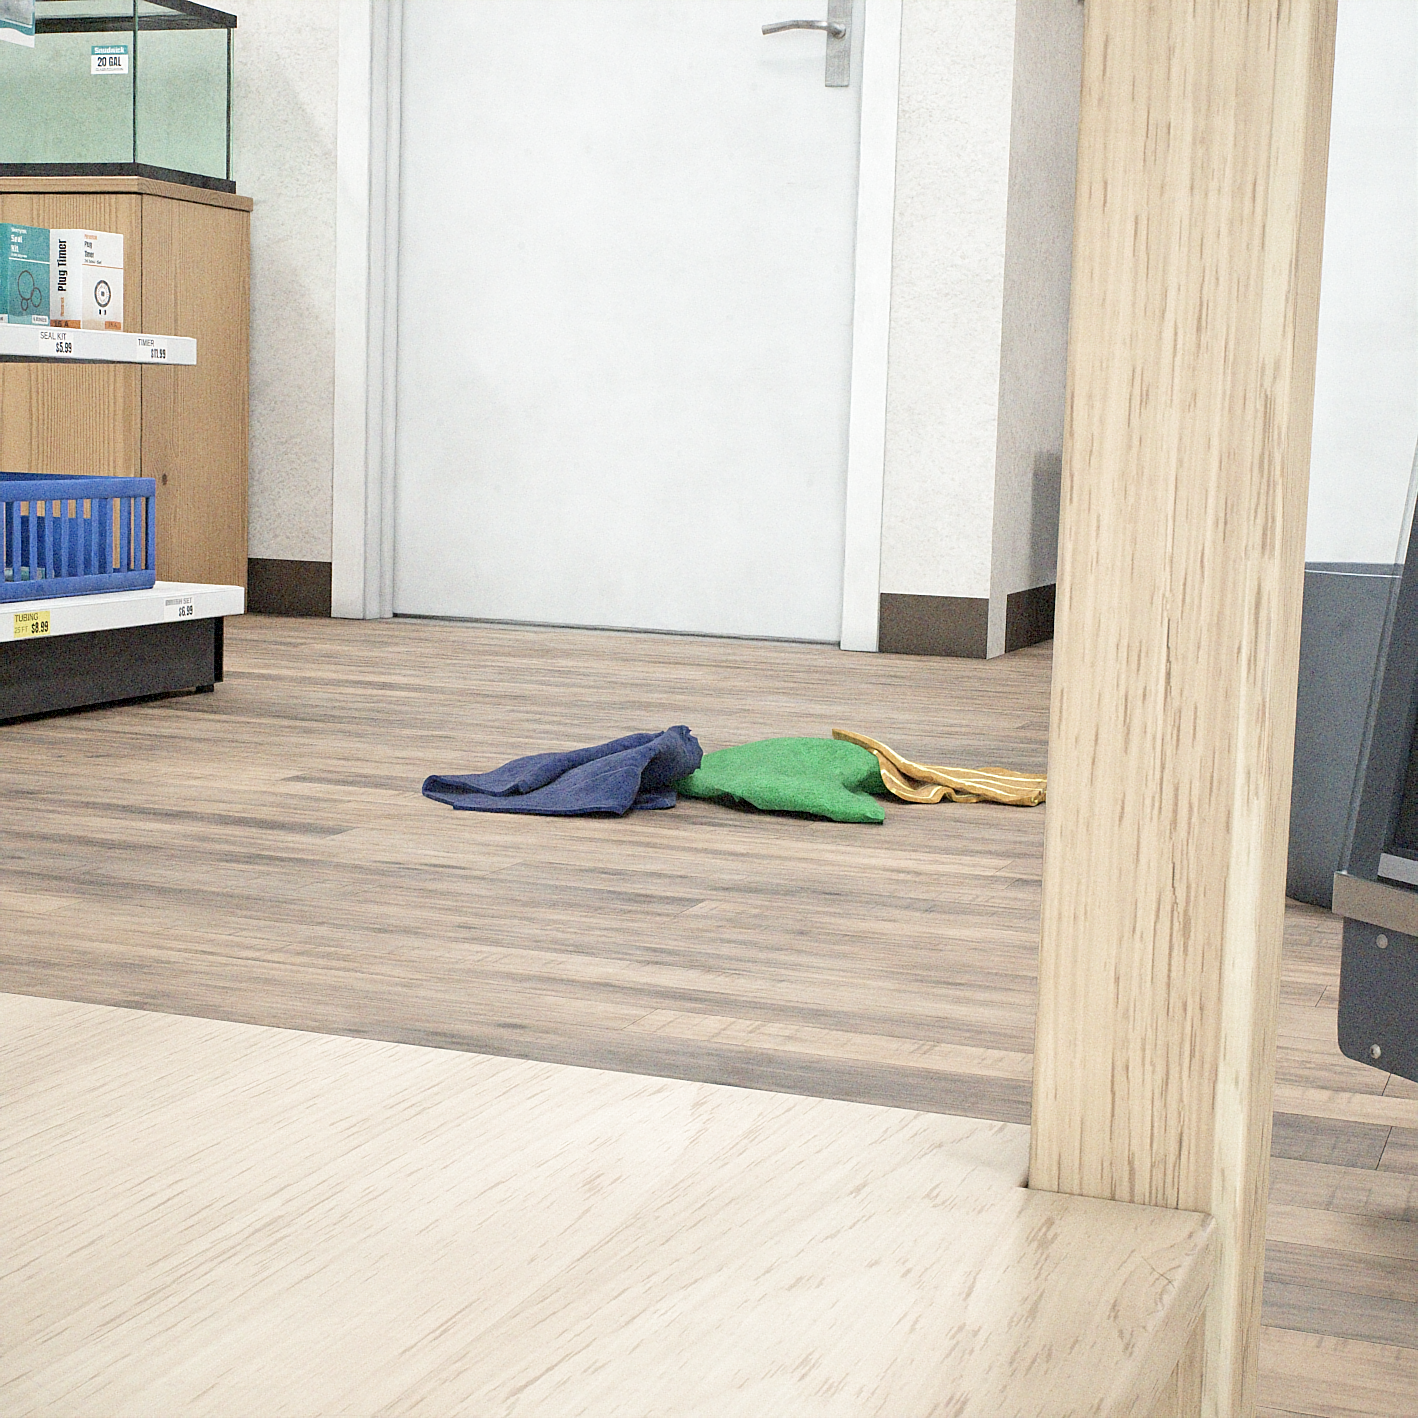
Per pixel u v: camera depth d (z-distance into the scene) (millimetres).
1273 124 538
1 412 4195
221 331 4333
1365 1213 1212
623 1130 614
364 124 4333
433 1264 514
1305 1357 1020
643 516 4317
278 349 4449
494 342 4384
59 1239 522
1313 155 554
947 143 3986
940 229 4003
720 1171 583
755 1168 586
